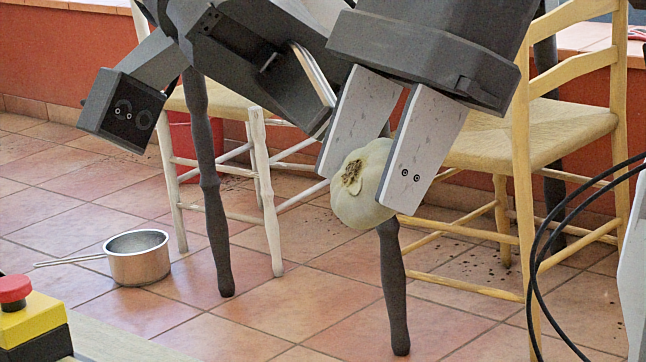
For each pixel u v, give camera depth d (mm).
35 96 4985
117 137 777
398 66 597
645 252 1028
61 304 1175
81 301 3228
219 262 3105
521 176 2480
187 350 2886
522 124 2440
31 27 4841
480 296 2965
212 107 3172
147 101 786
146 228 3677
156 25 847
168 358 1159
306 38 710
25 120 5013
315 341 2849
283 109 685
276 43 703
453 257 3204
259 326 2959
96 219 3803
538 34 2419
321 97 669
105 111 767
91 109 774
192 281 3263
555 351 2664
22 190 4166
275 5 686
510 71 586
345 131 653
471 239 3298
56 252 3582
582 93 3078
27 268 3492
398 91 663
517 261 3129
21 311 1166
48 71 4853
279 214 3654
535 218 2987
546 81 2477
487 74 580
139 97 782
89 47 4592
